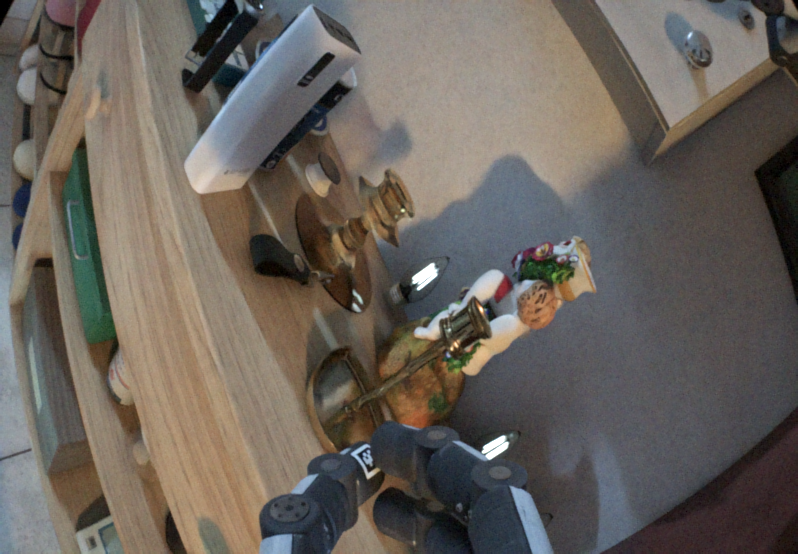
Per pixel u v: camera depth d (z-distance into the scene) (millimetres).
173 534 497
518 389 549
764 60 256
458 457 179
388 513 211
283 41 259
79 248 489
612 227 483
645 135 399
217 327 284
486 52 521
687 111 307
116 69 339
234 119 283
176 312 308
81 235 484
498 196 537
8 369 667
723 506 376
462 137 548
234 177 338
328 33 255
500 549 126
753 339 411
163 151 290
